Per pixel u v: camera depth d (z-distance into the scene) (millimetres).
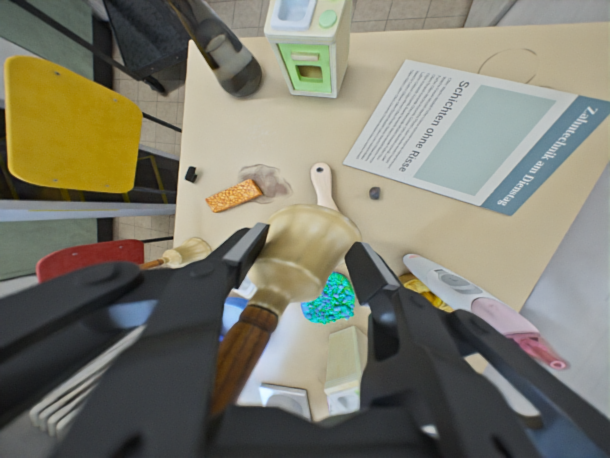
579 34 181
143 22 864
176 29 752
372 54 223
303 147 261
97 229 1324
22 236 978
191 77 280
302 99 250
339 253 91
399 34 214
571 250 227
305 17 148
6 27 785
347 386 204
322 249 81
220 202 290
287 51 180
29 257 1021
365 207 255
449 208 233
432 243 244
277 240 83
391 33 215
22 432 518
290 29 155
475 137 211
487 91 201
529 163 204
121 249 482
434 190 229
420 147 225
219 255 52
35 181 353
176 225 336
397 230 251
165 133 1163
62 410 511
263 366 347
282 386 344
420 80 213
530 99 195
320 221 92
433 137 220
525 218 217
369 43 222
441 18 765
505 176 211
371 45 222
